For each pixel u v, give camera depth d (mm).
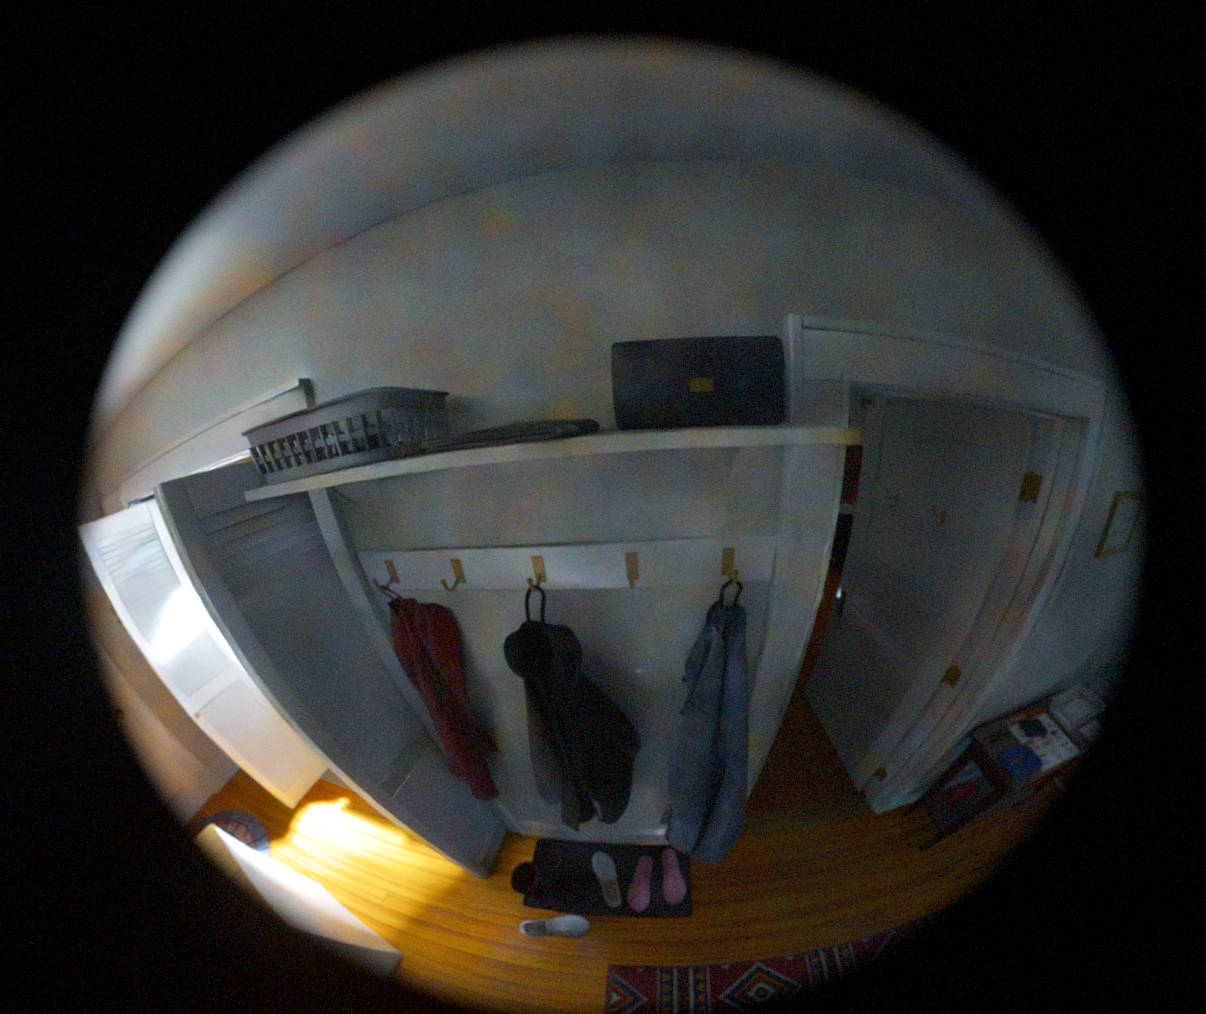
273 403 504
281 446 359
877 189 304
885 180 286
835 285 393
